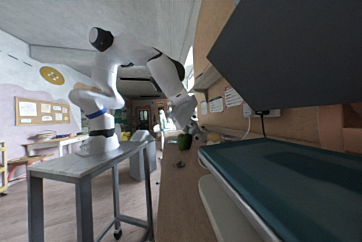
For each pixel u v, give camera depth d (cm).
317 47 8.8
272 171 9.0
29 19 136.0
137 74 321.3
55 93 213.4
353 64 8.1
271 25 9.8
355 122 13.7
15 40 159.7
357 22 6.8
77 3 122.0
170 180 21.6
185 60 170.7
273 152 13.0
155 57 24.5
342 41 7.7
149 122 721.2
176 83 28.5
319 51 8.9
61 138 184.4
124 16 141.1
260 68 13.6
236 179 8.2
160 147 282.3
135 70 294.8
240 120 54.6
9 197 119.4
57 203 104.6
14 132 152.1
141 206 93.5
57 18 137.3
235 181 8.1
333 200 5.8
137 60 40.0
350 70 8.5
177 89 29.0
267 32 10.4
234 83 19.2
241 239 8.8
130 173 145.3
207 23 84.3
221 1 63.9
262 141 18.1
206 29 86.9
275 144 16.0
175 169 26.0
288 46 10.0
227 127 66.6
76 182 28.3
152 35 176.4
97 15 137.2
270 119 38.9
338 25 7.3
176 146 46.8
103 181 138.0
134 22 150.7
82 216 27.9
